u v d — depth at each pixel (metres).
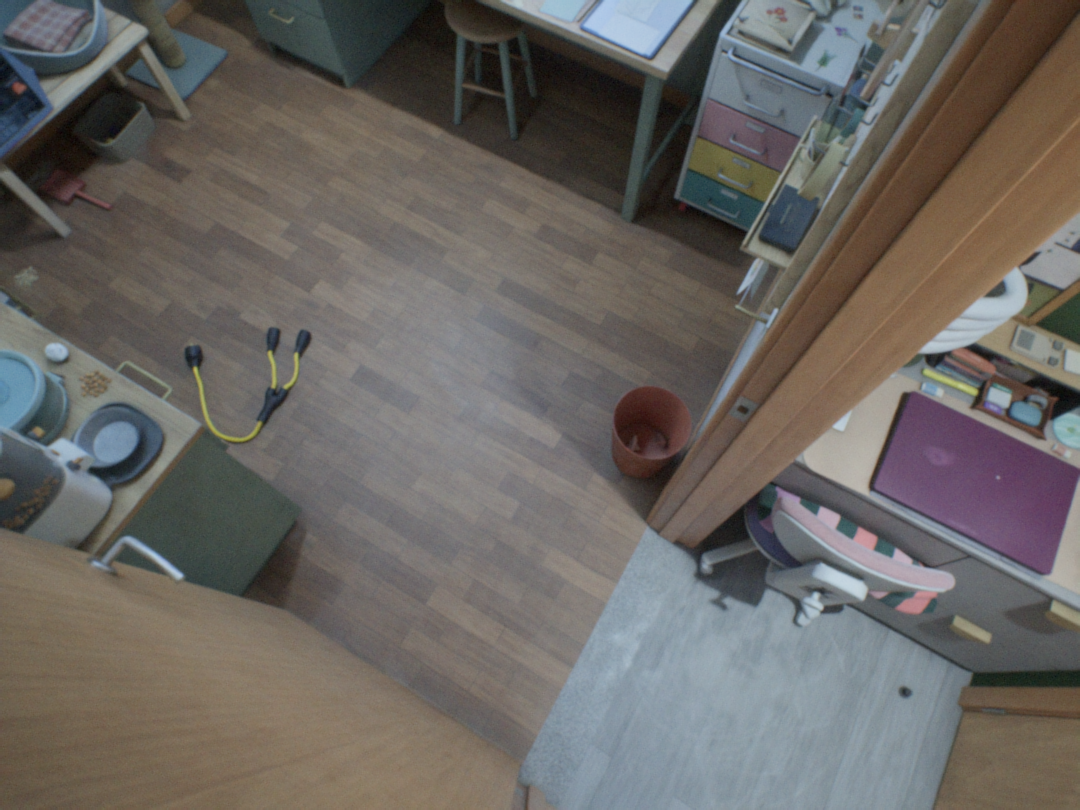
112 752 0.519
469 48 2.975
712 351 2.431
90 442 1.402
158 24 2.684
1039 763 1.607
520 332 2.444
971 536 1.376
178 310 2.450
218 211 2.618
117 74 2.796
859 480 1.443
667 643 2.050
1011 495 1.405
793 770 1.927
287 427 2.288
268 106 2.825
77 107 2.774
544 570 2.125
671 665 2.026
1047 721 1.652
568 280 2.532
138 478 1.395
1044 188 0.613
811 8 1.912
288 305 2.467
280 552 2.130
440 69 2.924
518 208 2.653
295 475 2.225
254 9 2.718
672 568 2.135
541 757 1.926
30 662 0.586
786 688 2.009
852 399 1.036
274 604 2.070
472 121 2.816
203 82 2.868
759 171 2.227
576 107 2.857
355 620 2.057
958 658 1.960
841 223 0.791
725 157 2.252
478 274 2.534
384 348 2.409
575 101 2.870
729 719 1.974
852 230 0.770
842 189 1.048
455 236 2.597
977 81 0.565
